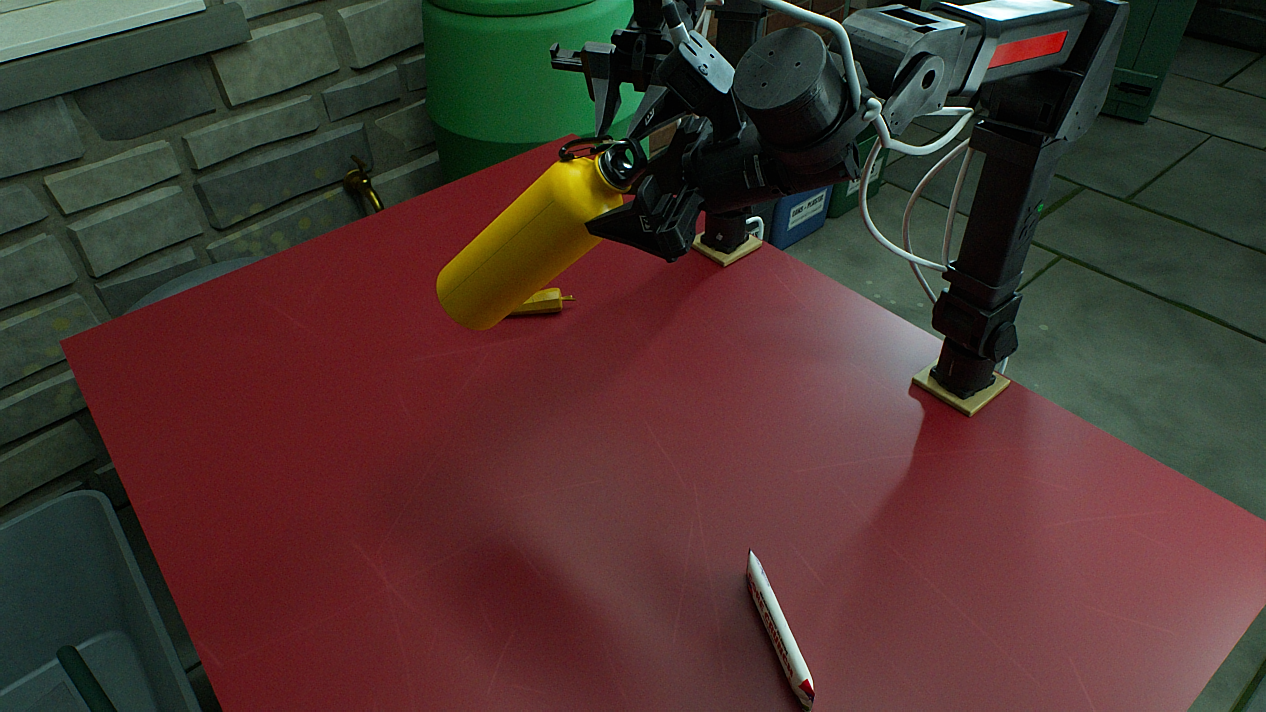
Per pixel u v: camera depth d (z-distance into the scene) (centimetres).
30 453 181.8
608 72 69.9
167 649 107.9
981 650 74.3
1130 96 318.6
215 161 175.5
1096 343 230.9
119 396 105.5
